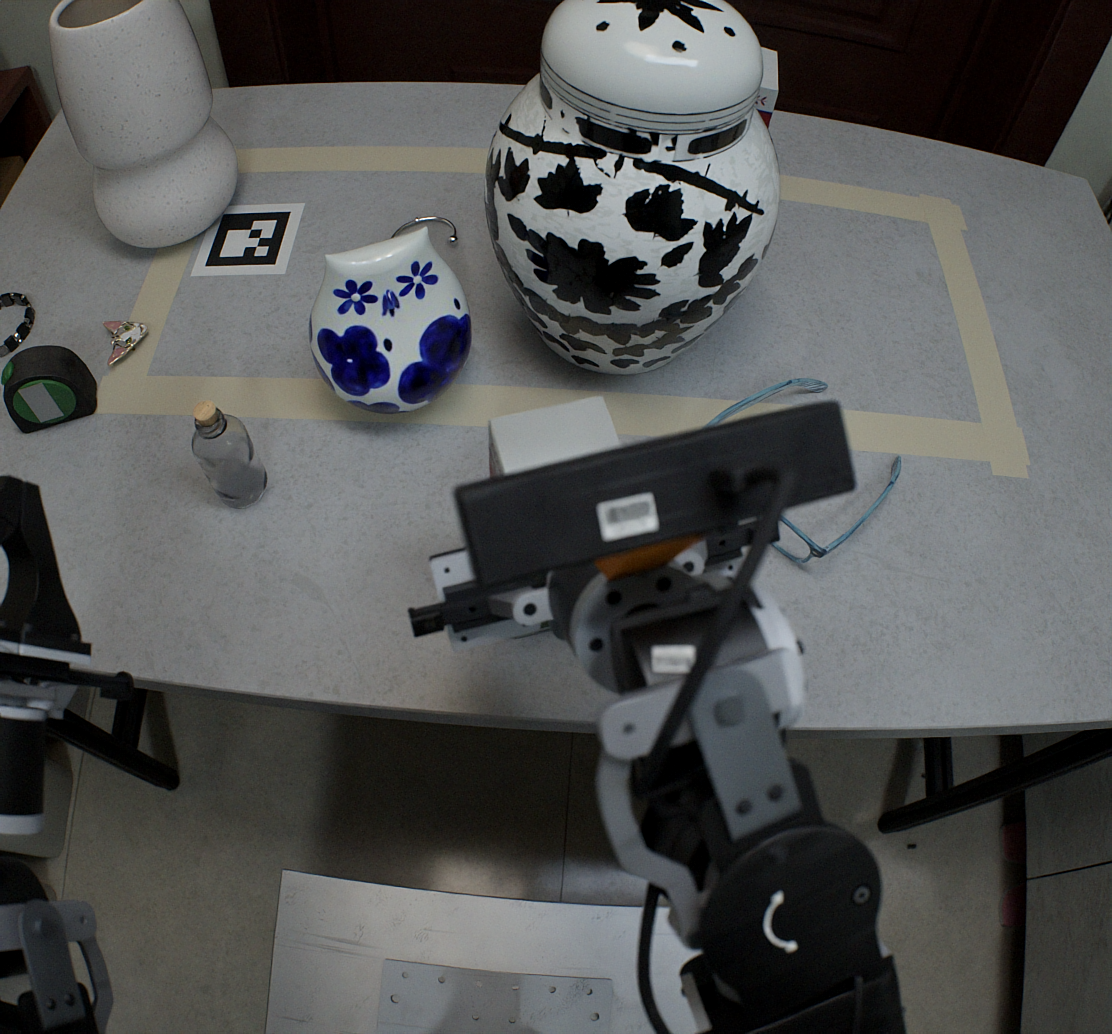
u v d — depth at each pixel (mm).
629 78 430
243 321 680
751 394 664
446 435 637
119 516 598
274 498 609
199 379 653
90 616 562
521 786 1307
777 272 724
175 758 1295
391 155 774
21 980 1092
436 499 614
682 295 534
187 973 1137
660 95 433
